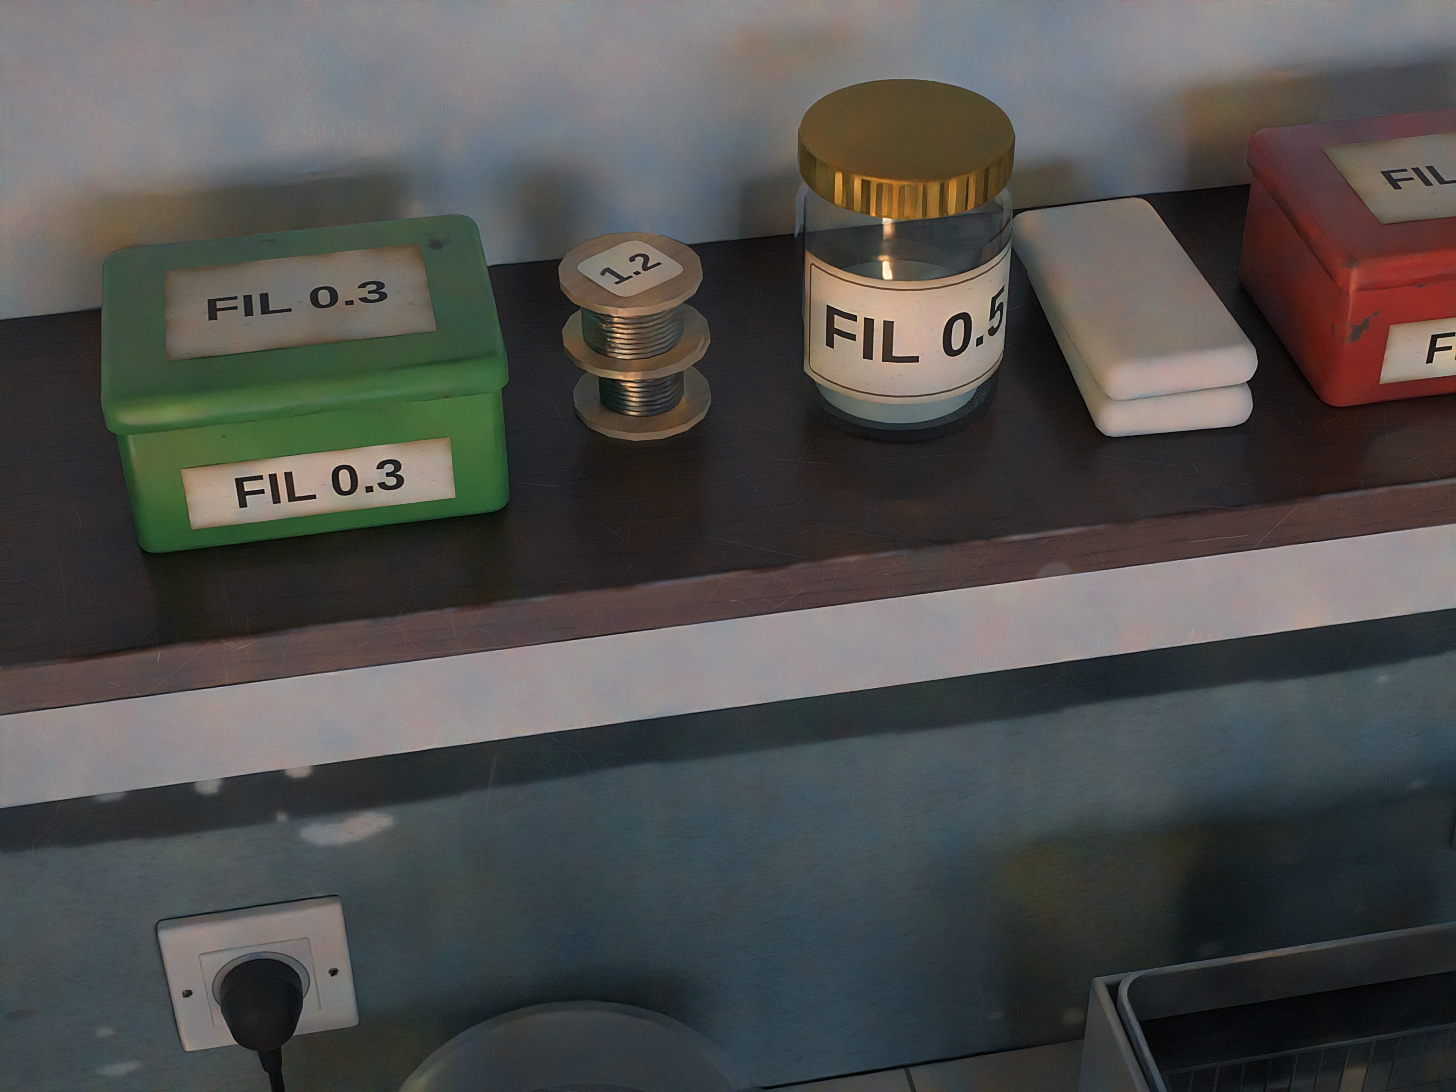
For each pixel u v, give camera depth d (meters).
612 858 1.122
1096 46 0.911
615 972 1.169
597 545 0.782
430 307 0.780
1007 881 1.183
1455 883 1.250
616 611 0.771
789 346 0.872
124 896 1.077
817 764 1.110
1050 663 1.100
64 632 0.751
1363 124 0.870
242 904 1.094
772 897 1.158
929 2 0.886
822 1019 1.219
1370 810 1.203
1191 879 1.209
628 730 1.075
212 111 0.858
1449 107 0.958
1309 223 0.823
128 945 1.096
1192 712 1.137
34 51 0.832
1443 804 1.211
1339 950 1.058
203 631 0.750
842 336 0.803
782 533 0.787
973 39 0.899
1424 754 1.186
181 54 0.843
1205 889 1.215
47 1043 1.124
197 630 0.751
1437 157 0.850
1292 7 0.917
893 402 0.811
